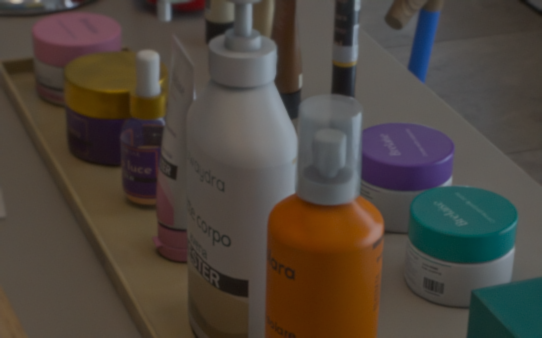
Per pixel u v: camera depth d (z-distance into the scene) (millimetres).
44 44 1042
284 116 738
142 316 806
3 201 944
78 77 972
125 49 1130
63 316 831
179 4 1211
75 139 984
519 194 979
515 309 742
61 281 863
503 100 3326
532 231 937
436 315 847
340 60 975
